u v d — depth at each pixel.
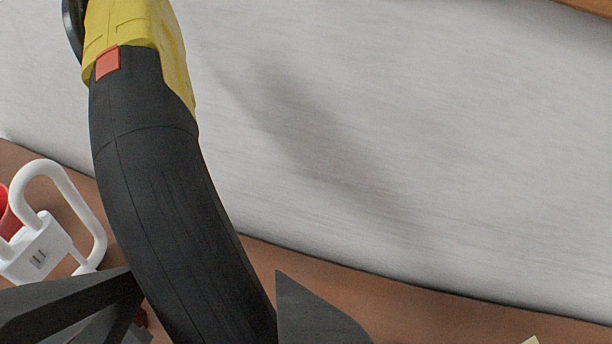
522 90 0.225
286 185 0.394
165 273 0.109
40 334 0.074
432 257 0.405
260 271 0.449
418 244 0.395
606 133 0.216
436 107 0.263
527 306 0.425
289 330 0.080
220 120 0.353
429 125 0.277
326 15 0.239
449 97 0.252
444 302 0.421
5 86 0.467
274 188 0.406
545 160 0.257
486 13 0.198
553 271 0.353
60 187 0.342
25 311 0.071
